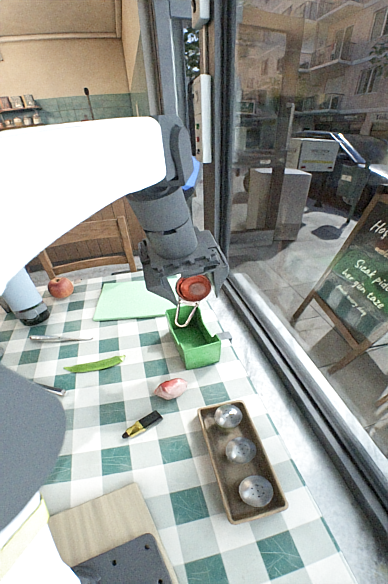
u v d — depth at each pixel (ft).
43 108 8.882
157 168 0.523
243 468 0.977
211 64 1.859
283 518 0.799
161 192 0.721
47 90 8.431
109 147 0.380
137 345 1.686
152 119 0.463
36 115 8.583
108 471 0.979
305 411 1.821
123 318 1.911
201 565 0.676
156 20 3.291
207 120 2.232
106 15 6.157
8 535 0.248
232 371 1.486
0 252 0.230
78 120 9.624
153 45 3.786
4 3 4.869
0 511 0.181
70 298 2.167
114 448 1.076
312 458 1.562
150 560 0.655
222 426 0.998
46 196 0.285
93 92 8.947
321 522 0.774
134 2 3.528
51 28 6.592
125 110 9.813
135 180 0.482
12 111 8.376
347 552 1.053
